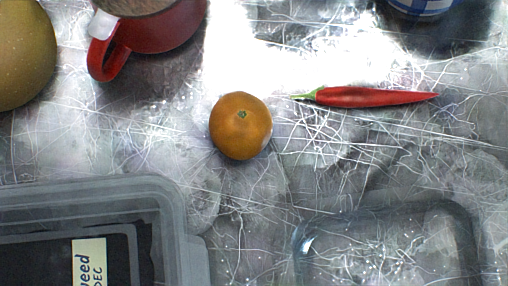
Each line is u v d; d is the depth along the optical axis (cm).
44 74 78.7
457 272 79.1
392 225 79.9
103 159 81.3
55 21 83.7
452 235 79.7
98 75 76.7
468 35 83.2
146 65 82.8
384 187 80.6
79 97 82.3
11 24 75.0
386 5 83.7
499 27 83.3
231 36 83.3
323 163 81.1
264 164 81.1
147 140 81.6
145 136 81.6
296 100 82.1
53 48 78.7
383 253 79.4
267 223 80.1
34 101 82.3
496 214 80.1
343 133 81.5
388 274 79.1
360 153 81.2
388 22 83.4
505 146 81.2
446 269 79.1
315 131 81.6
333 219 79.2
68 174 81.0
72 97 82.3
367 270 79.2
